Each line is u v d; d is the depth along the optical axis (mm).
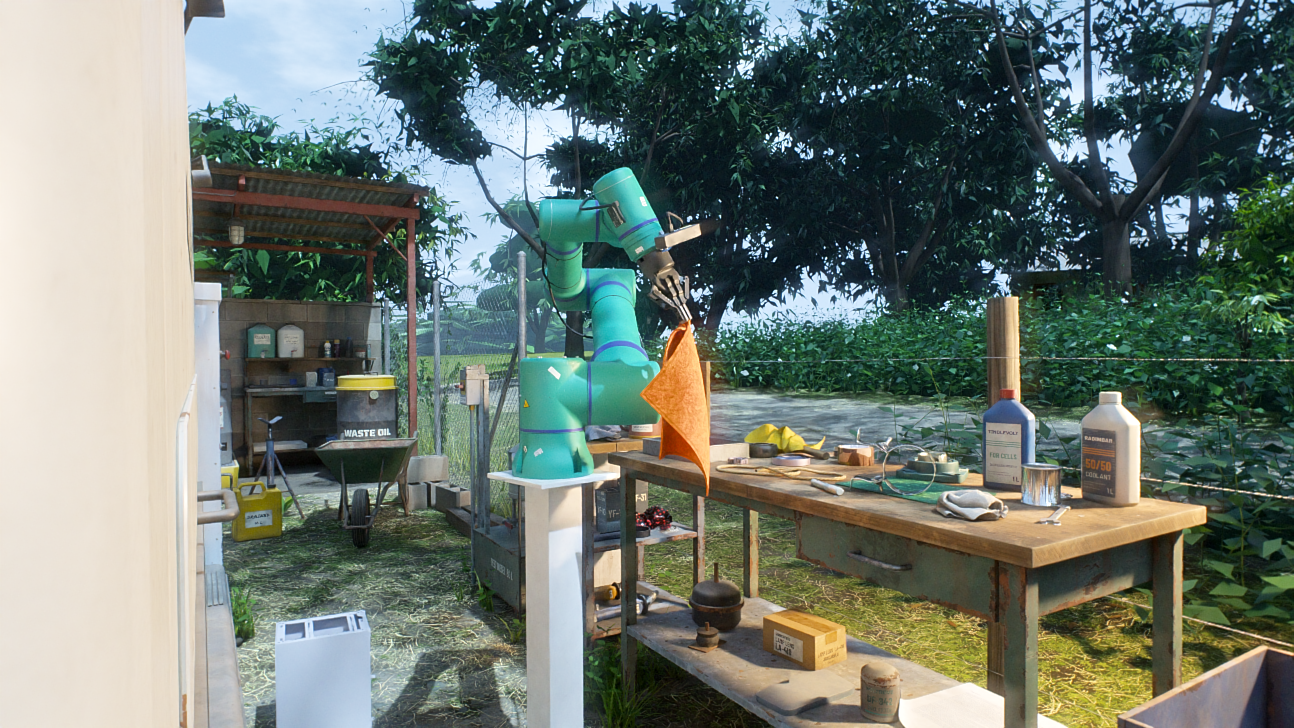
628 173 1634
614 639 3047
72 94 114
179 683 303
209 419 3066
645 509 3284
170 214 297
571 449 1747
